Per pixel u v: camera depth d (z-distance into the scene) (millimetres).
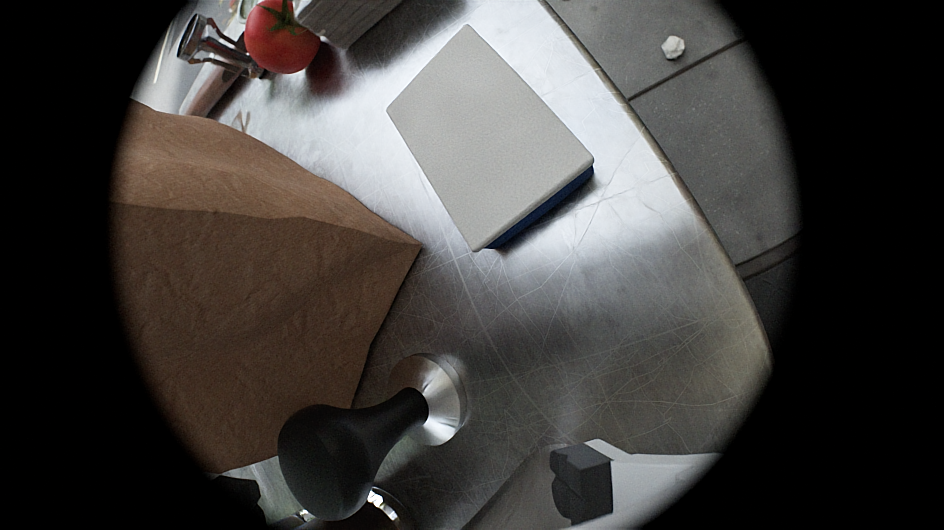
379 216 207
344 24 218
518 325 155
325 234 130
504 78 137
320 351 178
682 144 569
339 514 93
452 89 150
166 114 214
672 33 585
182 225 82
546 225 152
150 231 74
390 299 189
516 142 132
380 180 209
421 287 186
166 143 141
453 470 165
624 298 132
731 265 113
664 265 125
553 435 141
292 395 174
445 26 194
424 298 184
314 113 255
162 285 83
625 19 636
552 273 149
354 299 175
